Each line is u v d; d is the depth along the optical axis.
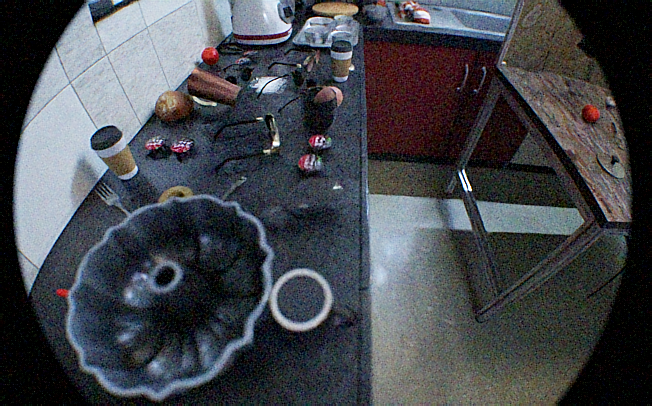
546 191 1.659
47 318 0.350
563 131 0.757
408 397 0.968
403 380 1.009
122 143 0.500
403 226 1.489
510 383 0.973
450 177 1.556
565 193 1.648
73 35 0.420
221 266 0.415
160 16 0.678
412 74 1.352
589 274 1.264
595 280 1.238
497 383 0.979
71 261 0.421
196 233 0.427
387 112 1.535
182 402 0.300
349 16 1.153
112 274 0.358
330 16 1.216
